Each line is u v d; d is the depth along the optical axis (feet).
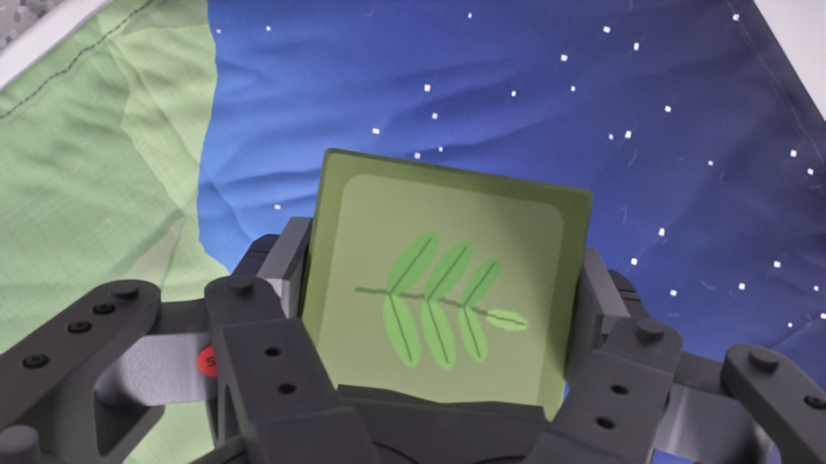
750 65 0.796
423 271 0.486
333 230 0.484
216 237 0.826
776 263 0.817
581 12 0.793
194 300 0.435
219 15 0.800
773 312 0.823
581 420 0.302
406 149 0.813
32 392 0.310
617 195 0.814
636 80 0.800
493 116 0.807
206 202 0.821
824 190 0.808
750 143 0.804
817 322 0.824
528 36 0.797
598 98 0.803
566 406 0.311
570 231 0.490
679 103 0.802
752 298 0.822
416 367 0.485
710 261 0.819
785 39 0.794
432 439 0.312
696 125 0.804
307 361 0.324
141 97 0.809
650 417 0.309
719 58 0.796
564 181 0.813
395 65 0.803
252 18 0.800
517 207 0.489
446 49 0.800
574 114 0.805
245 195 0.819
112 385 0.401
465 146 0.811
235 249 0.826
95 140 0.818
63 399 0.324
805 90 0.797
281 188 0.820
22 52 0.811
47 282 0.837
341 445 0.260
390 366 0.484
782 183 0.808
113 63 0.805
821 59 0.796
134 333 0.379
